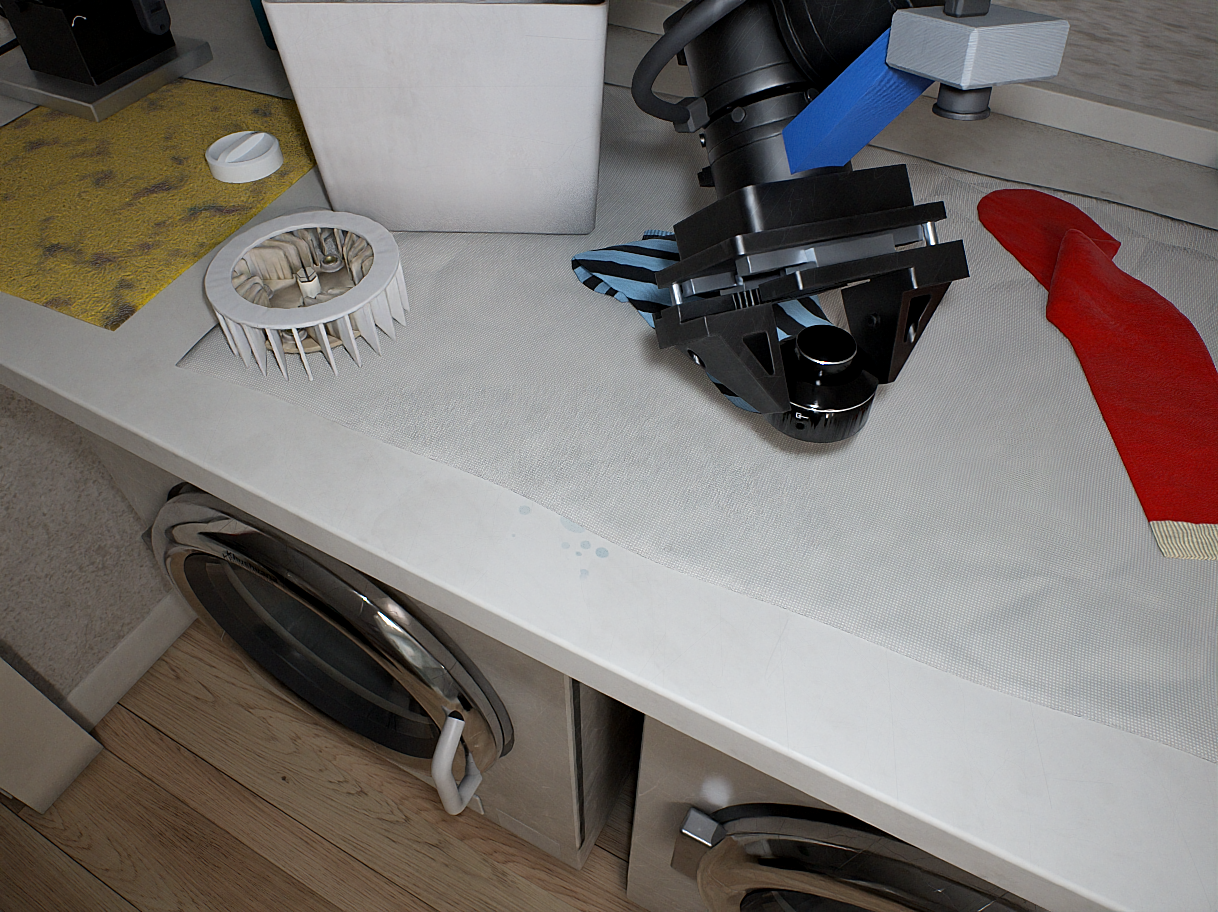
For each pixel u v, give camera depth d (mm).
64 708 1222
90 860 1157
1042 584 399
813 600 393
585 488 436
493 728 810
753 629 384
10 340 514
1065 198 627
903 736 350
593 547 414
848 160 324
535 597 394
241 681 1344
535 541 416
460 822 1202
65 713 1178
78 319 527
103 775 1238
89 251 573
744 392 350
